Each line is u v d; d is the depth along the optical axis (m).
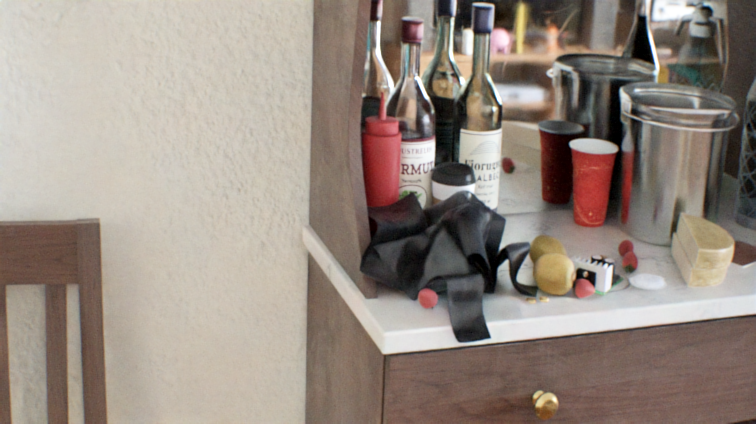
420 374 1.461
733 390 1.630
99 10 1.632
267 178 1.772
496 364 1.492
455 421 1.494
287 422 1.883
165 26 1.667
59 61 1.632
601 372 1.547
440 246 1.547
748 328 1.611
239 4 1.693
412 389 1.463
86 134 1.669
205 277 1.779
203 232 1.761
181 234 1.751
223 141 1.736
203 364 1.813
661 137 1.730
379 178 1.597
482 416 1.505
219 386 1.830
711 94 1.847
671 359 1.580
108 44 1.648
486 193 1.735
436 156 1.736
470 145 1.716
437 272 1.539
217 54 1.701
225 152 1.742
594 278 1.569
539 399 1.495
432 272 1.541
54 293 1.646
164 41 1.672
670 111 1.707
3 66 1.608
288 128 1.763
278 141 1.763
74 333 1.736
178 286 1.769
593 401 1.555
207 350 1.809
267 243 1.797
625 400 1.572
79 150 1.672
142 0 1.648
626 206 1.806
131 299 1.751
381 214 1.583
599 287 1.571
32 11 1.602
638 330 1.550
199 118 1.716
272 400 1.865
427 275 1.541
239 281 1.798
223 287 1.793
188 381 1.812
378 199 1.604
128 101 1.677
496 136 1.722
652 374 1.576
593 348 1.534
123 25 1.648
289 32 1.727
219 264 1.781
